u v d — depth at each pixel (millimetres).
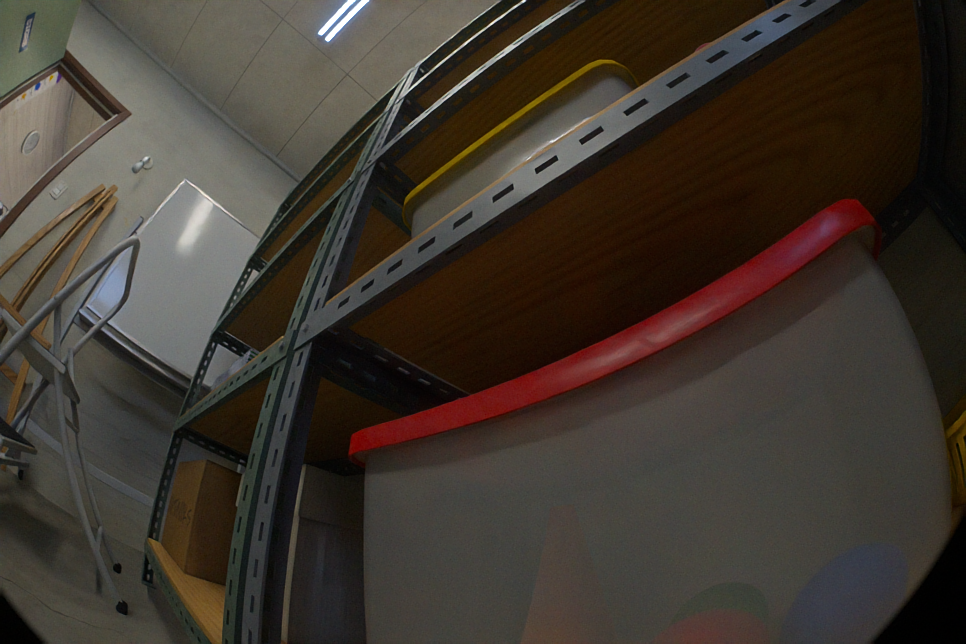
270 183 2425
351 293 350
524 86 579
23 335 310
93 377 946
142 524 779
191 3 1624
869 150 209
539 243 319
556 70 556
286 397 328
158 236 1305
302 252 845
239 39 1887
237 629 150
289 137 2439
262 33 1884
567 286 356
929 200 189
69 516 480
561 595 210
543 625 190
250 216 2152
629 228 305
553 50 532
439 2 1834
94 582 212
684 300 161
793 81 189
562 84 423
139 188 1517
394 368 461
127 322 1028
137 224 1218
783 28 141
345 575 339
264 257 1381
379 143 731
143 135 1630
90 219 1176
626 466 371
